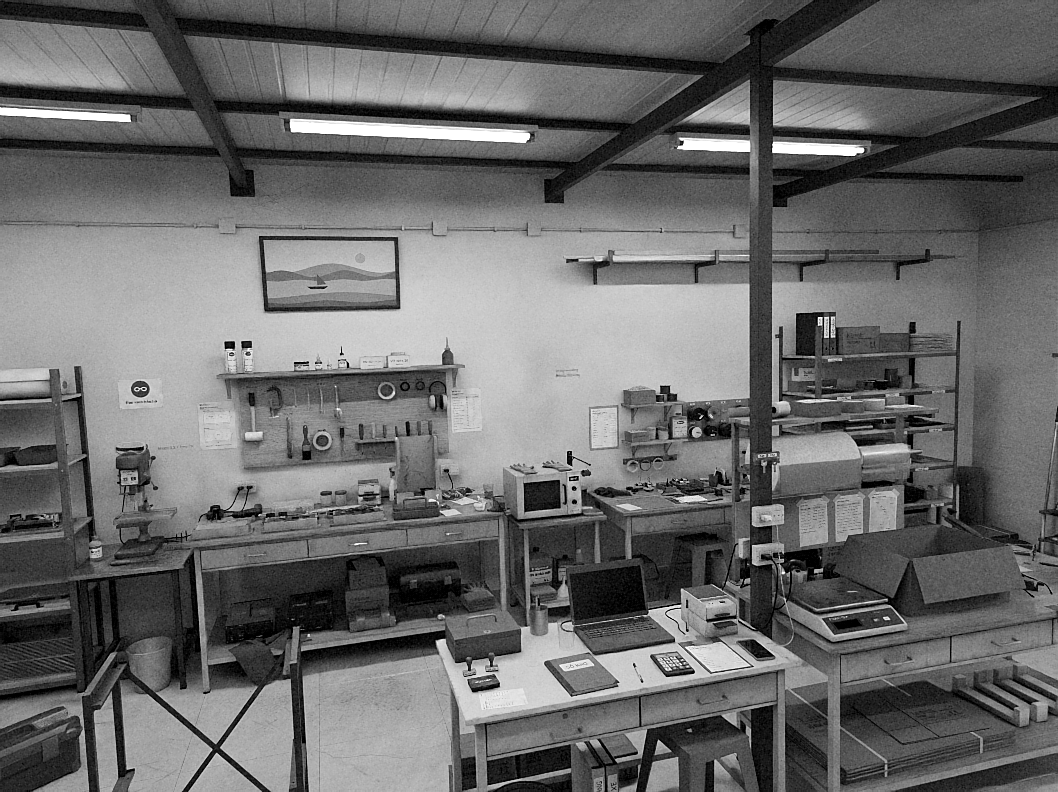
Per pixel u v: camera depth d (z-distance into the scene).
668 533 5.393
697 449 5.403
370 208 4.608
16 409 4.160
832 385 5.501
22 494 4.203
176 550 4.162
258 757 3.326
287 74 2.915
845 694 3.143
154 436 4.369
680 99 3.144
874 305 5.735
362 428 4.622
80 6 2.293
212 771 3.233
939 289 5.896
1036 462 5.587
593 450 5.165
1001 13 2.566
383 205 4.628
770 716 2.821
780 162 4.789
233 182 4.368
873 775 2.665
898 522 3.344
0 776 3.029
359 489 4.519
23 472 3.843
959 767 2.737
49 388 3.875
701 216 5.255
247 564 3.949
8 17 2.270
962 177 5.413
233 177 4.108
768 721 2.821
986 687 3.242
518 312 4.933
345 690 3.918
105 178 4.189
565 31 2.581
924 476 6.010
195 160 4.265
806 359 5.602
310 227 4.496
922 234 5.805
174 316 4.345
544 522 4.579
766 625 2.696
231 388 4.466
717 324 5.364
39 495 4.227
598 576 2.867
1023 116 3.527
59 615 4.308
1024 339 5.625
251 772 3.214
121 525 4.045
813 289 5.568
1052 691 3.196
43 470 3.867
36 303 4.145
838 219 5.578
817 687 3.209
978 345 6.013
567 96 3.288
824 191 5.523
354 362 4.658
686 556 5.451
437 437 4.741
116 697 2.402
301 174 4.478
